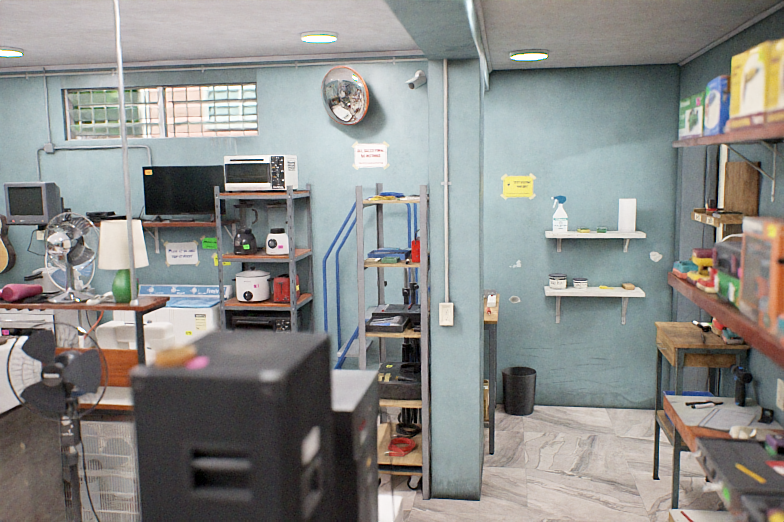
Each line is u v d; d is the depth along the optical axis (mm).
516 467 4243
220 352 1654
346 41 4740
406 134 5218
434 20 2605
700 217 3680
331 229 5402
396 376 3940
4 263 5657
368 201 3687
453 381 3758
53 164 5694
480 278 3727
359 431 2221
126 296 3196
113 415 3341
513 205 5163
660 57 4587
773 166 3147
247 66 5320
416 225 5208
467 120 3570
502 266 5234
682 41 3998
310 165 5363
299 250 5334
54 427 3141
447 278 3674
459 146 3593
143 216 5630
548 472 4167
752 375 3409
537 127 5065
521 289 5234
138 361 3140
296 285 5159
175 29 4249
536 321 5247
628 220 4901
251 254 5129
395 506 2687
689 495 3850
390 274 5375
